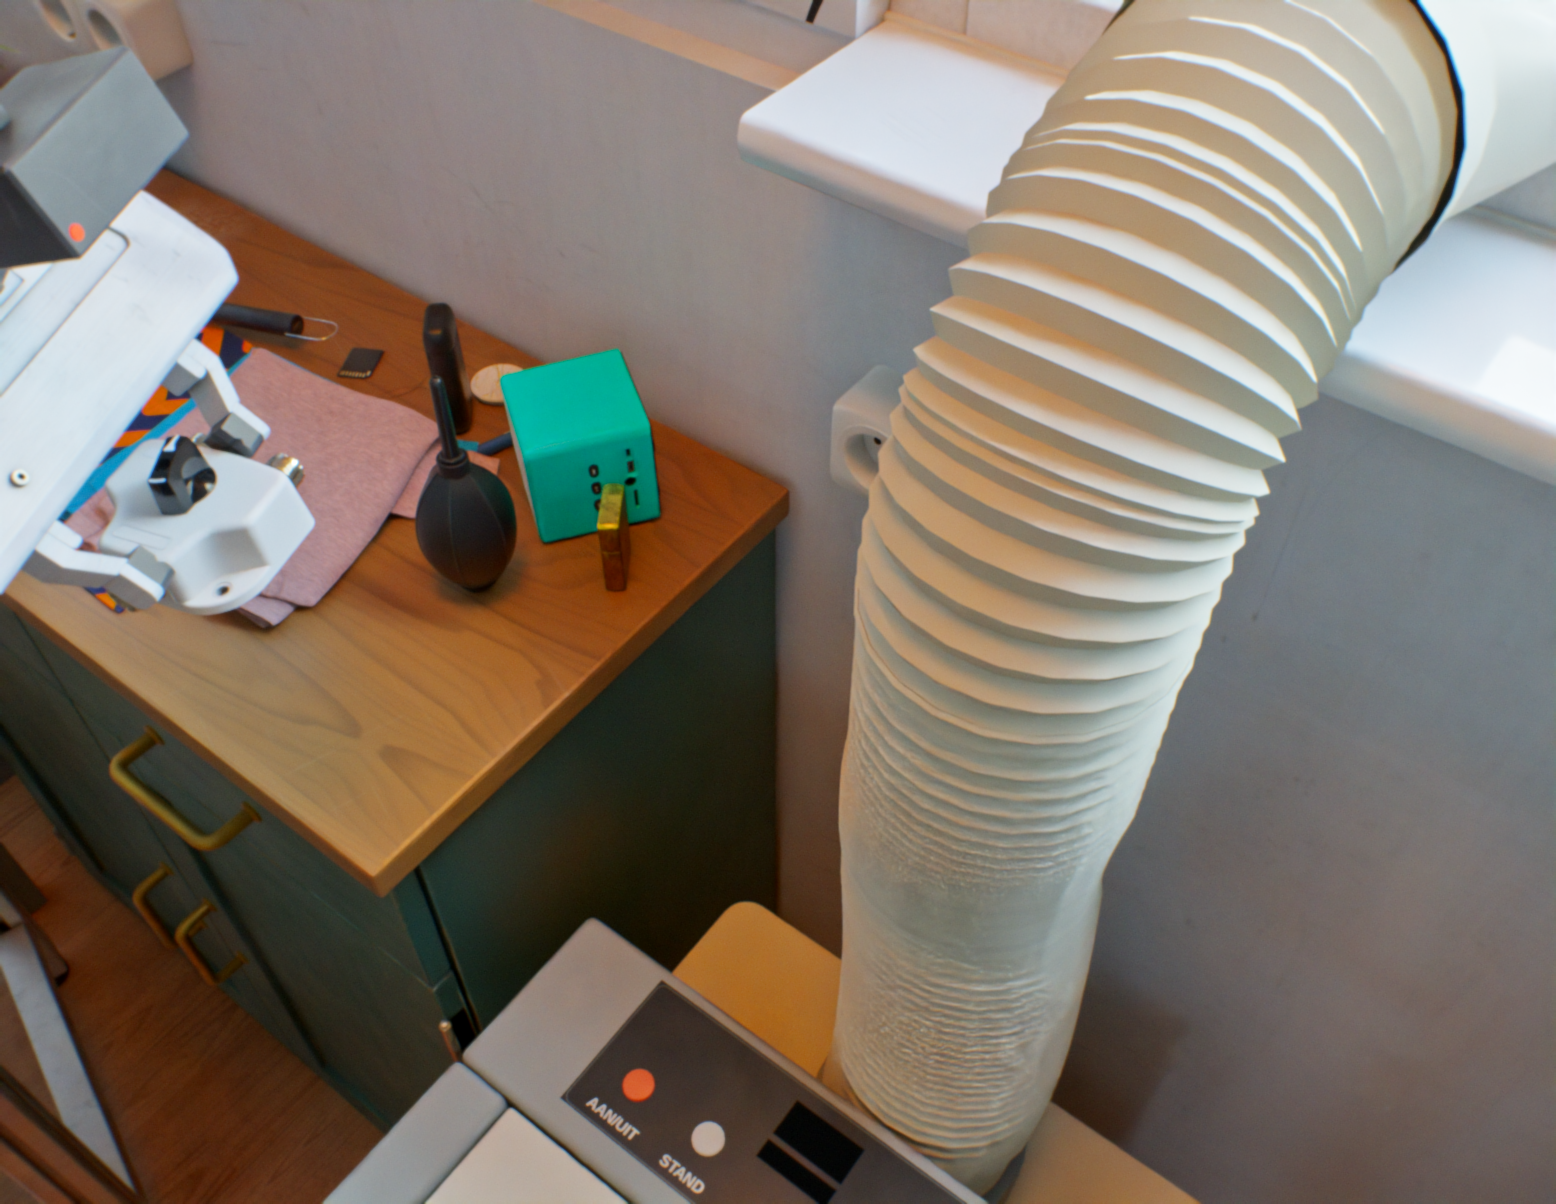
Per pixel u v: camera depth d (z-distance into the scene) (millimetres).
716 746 998
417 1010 882
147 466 559
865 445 779
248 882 1021
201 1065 1499
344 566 817
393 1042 1059
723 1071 734
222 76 1012
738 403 870
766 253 770
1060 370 399
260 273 1034
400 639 788
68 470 492
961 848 521
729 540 843
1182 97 404
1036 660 437
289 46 935
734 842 1122
